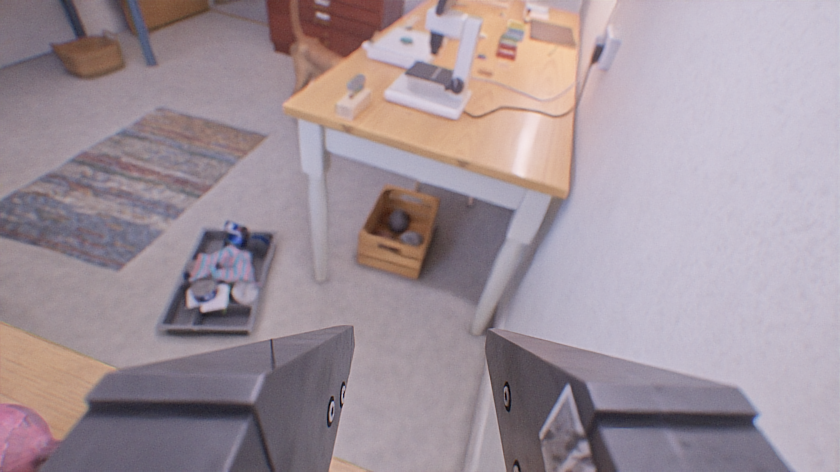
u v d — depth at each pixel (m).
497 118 1.185
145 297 1.430
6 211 1.603
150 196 1.786
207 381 0.062
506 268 1.232
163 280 1.491
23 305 1.339
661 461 0.055
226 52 2.974
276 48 3.095
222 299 1.373
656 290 0.436
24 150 1.881
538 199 1.037
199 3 3.406
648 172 0.567
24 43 2.432
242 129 2.275
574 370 0.073
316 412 0.097
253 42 3.180
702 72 0.500
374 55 1.345
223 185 1.918
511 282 1.590
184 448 0.055
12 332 0.385
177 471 0.052
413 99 1.125
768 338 0.268
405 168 1.130
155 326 1.358
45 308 1.344
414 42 1.427
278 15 2.908
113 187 1.791
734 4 0.474
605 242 0.650
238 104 2.471
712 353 0.316
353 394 1.295
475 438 1.168
